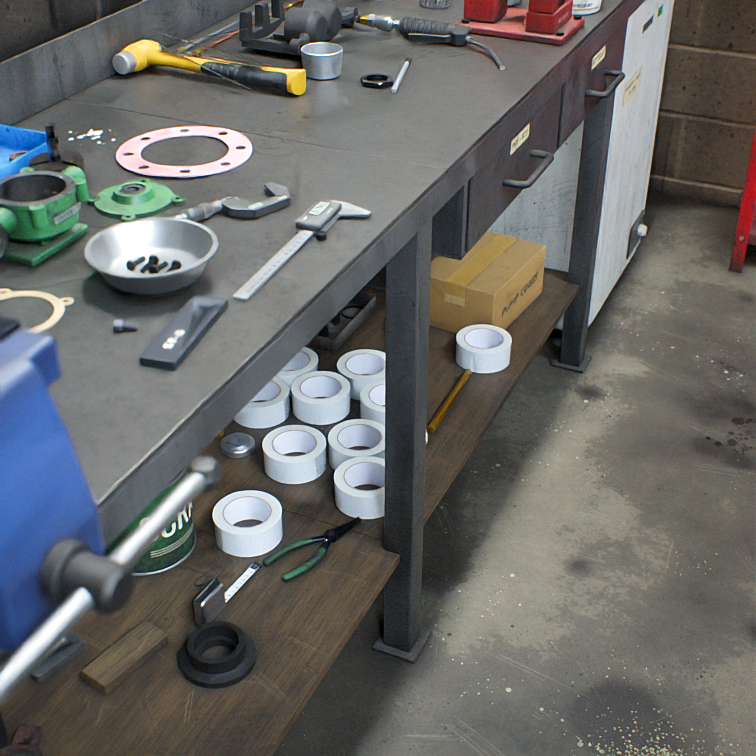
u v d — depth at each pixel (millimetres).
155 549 1819
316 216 1351
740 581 2157
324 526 1943
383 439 2068
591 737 1856
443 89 1763
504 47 1936
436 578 2162
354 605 1788
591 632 2048
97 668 1654
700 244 3318
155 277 1171
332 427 2180
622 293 3077
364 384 2234
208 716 1606
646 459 2469
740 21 3244
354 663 1986
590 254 2597
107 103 1710
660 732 1864
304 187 1459
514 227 2759
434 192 1486
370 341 2440
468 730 1867
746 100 3346
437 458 2101
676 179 3559
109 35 1781
